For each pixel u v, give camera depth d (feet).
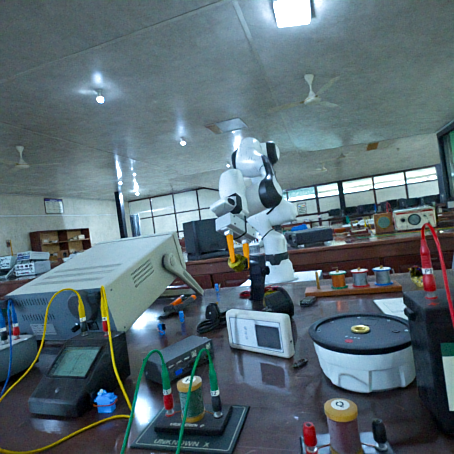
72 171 25.557
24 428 1.487
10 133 15.856
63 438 1.348
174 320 2.971
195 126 18.769
